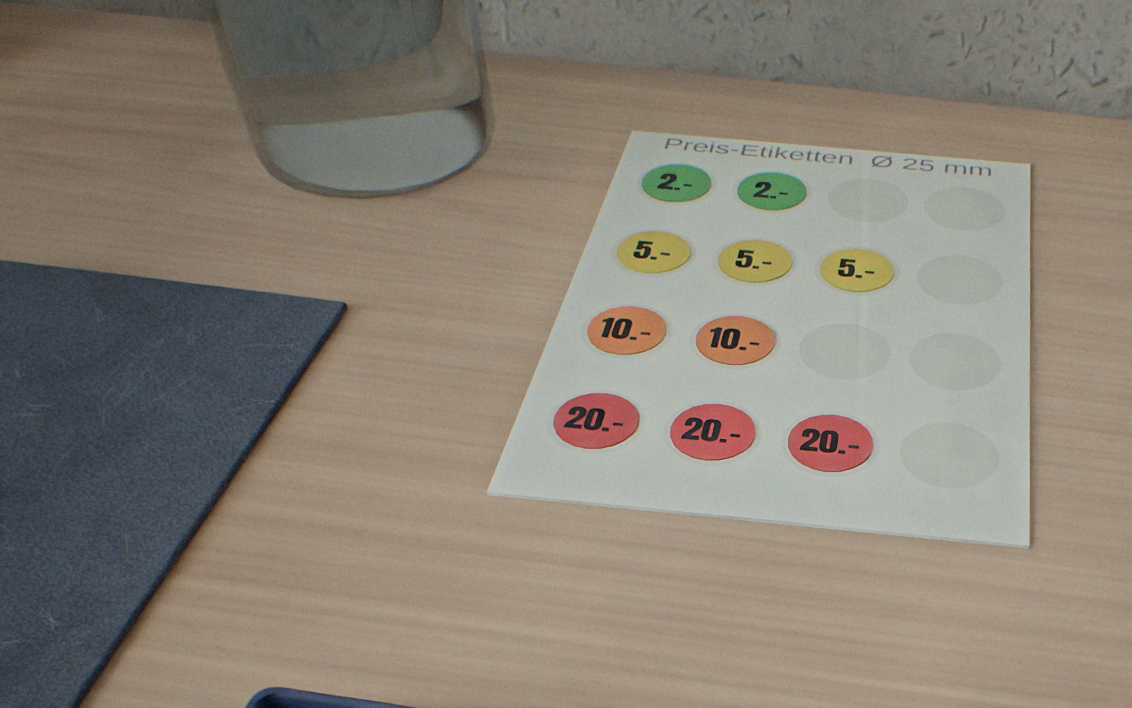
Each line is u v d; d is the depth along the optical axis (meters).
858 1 0.518
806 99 0.489
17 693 0.292
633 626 0.315
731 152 0.460
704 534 0.336
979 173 0.456
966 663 0.311
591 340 0.386
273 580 0.321
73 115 0.465
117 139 0.455
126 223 0.421
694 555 0.331
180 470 0.342
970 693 0.305
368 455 0.352
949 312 0.401
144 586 0.315
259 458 0.350
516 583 0.323
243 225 0.422
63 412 0.355
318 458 0.351
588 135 0.467
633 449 0.355
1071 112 0.540
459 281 0.406
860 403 0.371
